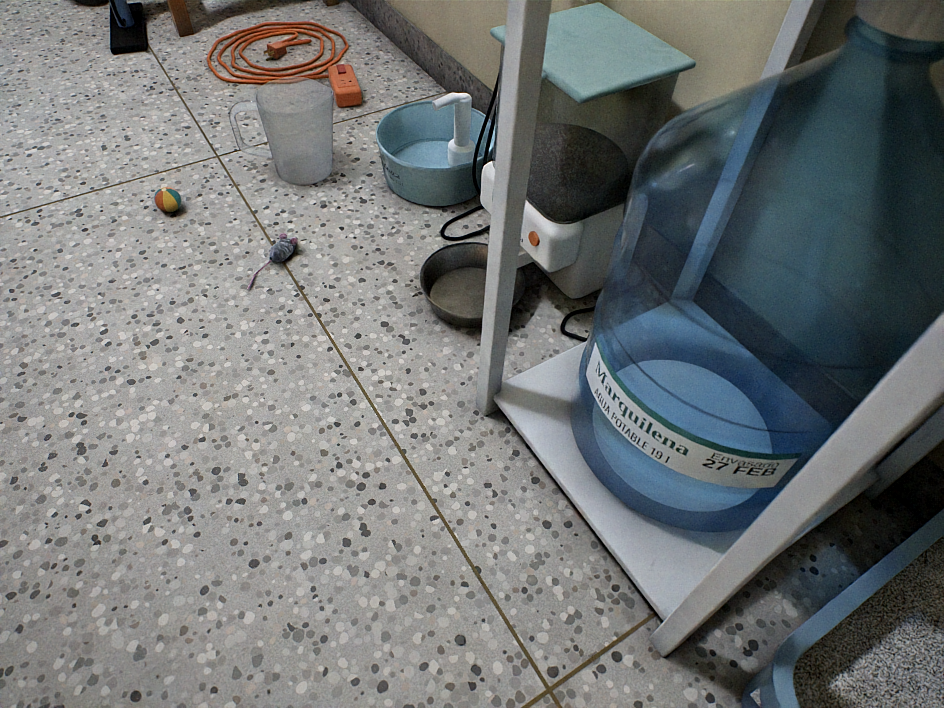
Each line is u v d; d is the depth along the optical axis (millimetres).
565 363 813
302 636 634
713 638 647
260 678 608
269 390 820
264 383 826
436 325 901
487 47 1128
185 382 823
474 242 953
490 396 777
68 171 1092
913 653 603
